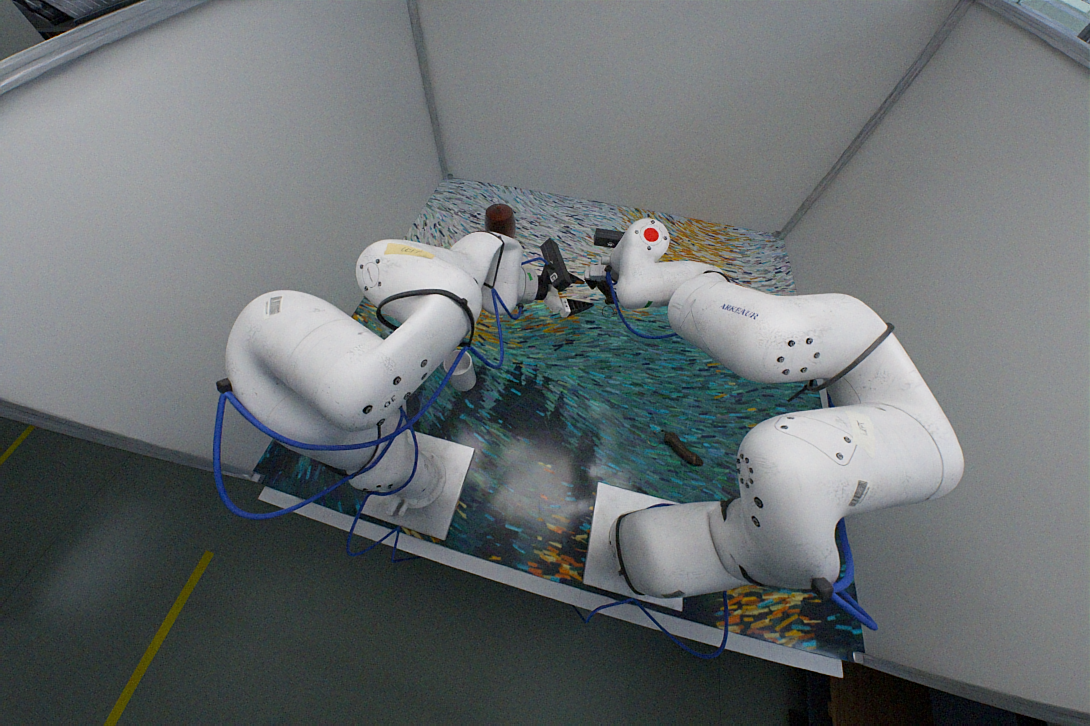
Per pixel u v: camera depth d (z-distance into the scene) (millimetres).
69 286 419
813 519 221
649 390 911
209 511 1421
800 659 610
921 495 234
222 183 583
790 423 255
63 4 2376
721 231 1260
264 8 571
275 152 668
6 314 366
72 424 436
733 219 1255
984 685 422
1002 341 512
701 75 918
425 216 1291
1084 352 406
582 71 988
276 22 599
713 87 933
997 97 572
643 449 826
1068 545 379
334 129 801
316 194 797
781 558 242
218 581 1285
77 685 1088
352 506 753
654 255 538
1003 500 464
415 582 1301
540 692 1129
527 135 1197
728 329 311
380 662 1167
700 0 790
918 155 734
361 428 285
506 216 1085
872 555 651
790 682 1131
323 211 831
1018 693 383
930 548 549
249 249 664
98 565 1296
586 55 951
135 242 480
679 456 817
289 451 816
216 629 1203
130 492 1452
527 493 772
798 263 1123
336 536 1382
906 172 761
